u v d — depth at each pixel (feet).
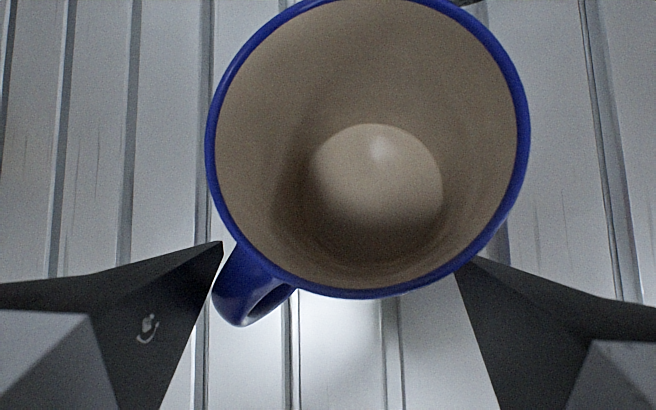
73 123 0.730
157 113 0.690
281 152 0.460
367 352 0.555
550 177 0.531
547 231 0.523
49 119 0.745
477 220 0.275
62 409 0.165
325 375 0.564
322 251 0.496
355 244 0.554
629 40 0.531
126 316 0.212
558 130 0.536
